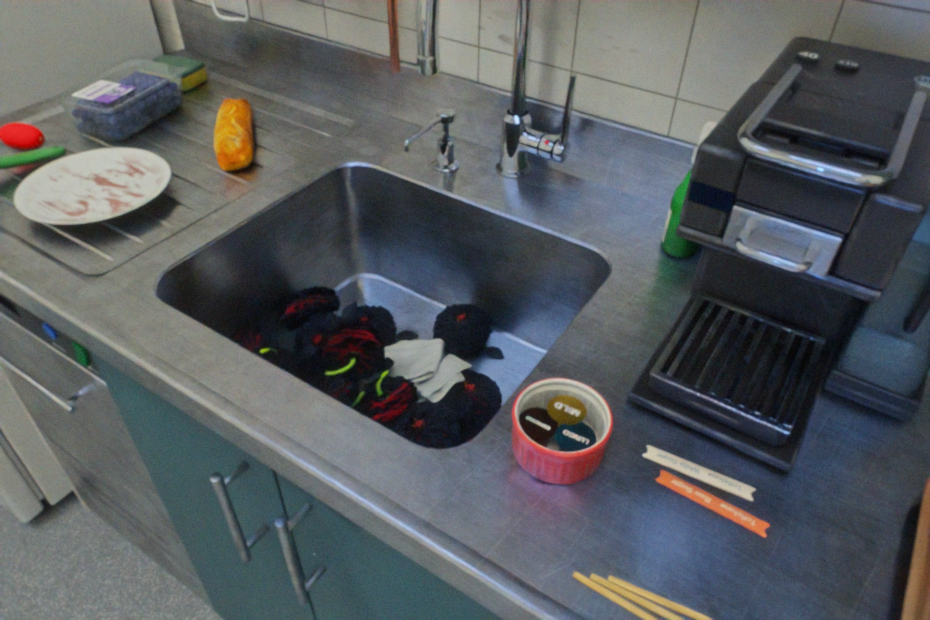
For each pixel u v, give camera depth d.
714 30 0.808
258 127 1.134
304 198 0.999
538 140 0.963
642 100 0.905
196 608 1.430
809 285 0.687
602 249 0.884
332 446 0.641
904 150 0.486
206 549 1.083
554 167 1.032
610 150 0.963
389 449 0.640
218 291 0.919
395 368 0.977
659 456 0.634
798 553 0.568
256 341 0.975
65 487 1.573
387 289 1.133
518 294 1.003
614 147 0.957
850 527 0.587
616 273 0.847
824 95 0.594
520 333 1.041
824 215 0.500
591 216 0.942
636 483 0.616
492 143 1.072
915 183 0.483
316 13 1.138
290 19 1.178
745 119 0.555
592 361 0.731
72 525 1.568
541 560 0.559
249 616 1.174
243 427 0.656
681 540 0.575
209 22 1.287
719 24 0.802
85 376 0.991
